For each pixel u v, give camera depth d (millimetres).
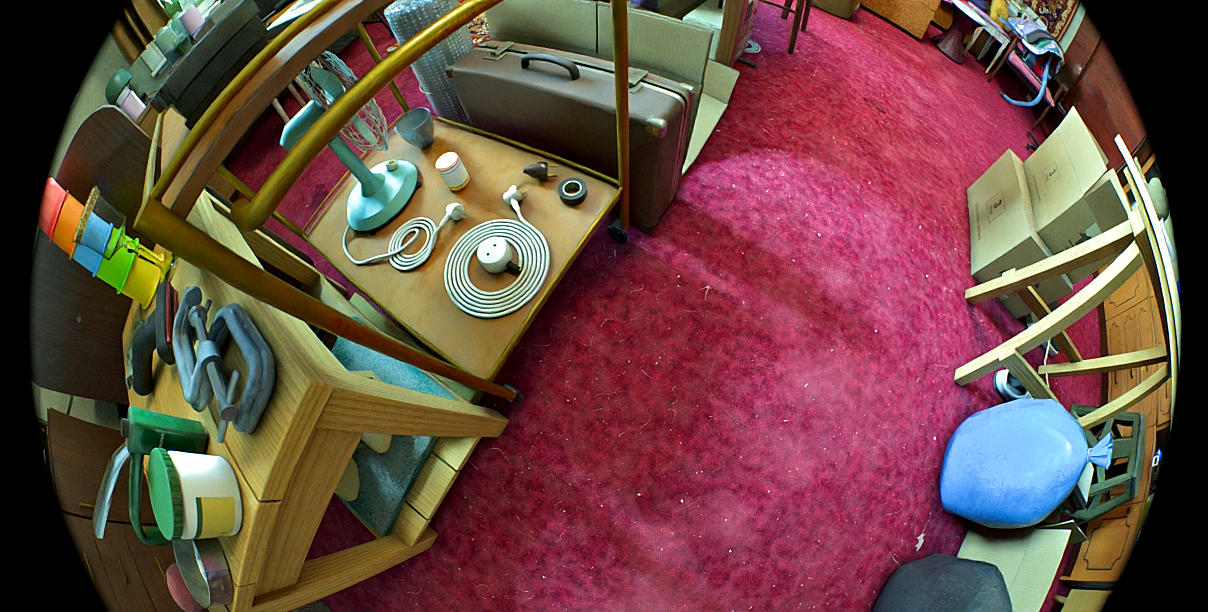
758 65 1048
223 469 170
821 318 756
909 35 1257
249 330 203
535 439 716
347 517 668
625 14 305
